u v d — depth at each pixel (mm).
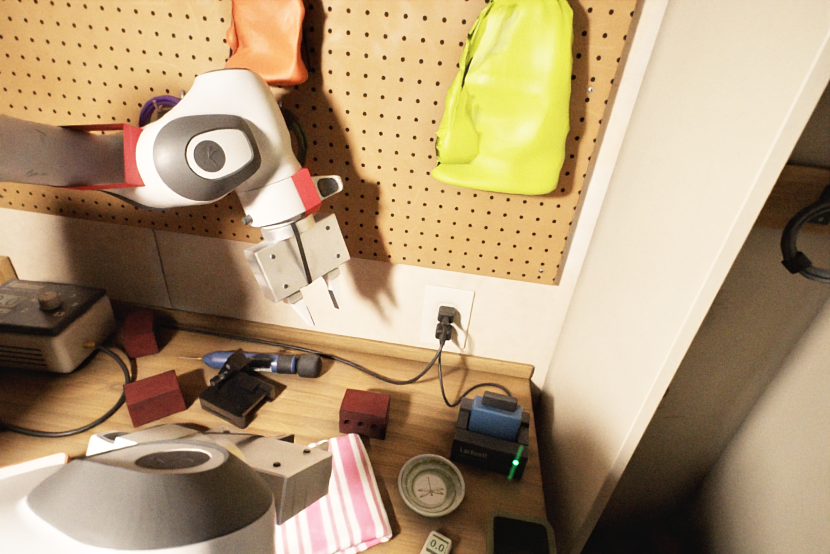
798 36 312
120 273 891
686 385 818
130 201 531
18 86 699
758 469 786
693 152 431
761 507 767
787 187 607
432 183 682
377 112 641
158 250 853
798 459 706
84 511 179
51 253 890
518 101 558
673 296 431
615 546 1050
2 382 753
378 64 608
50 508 187
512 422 657
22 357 748
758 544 762
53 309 764
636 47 574
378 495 616
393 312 844
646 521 1027
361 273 810
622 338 534
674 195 457
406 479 644
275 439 416
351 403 708
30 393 738
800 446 706
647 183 526
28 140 434
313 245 600
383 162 677
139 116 657
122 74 666
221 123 461
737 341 756
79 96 693
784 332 735
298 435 709
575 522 601
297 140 621
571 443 661
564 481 668
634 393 483
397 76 613
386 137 657
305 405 763
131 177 454
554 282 763
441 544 564
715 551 865
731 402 822
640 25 562
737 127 367
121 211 790
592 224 702
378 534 567
